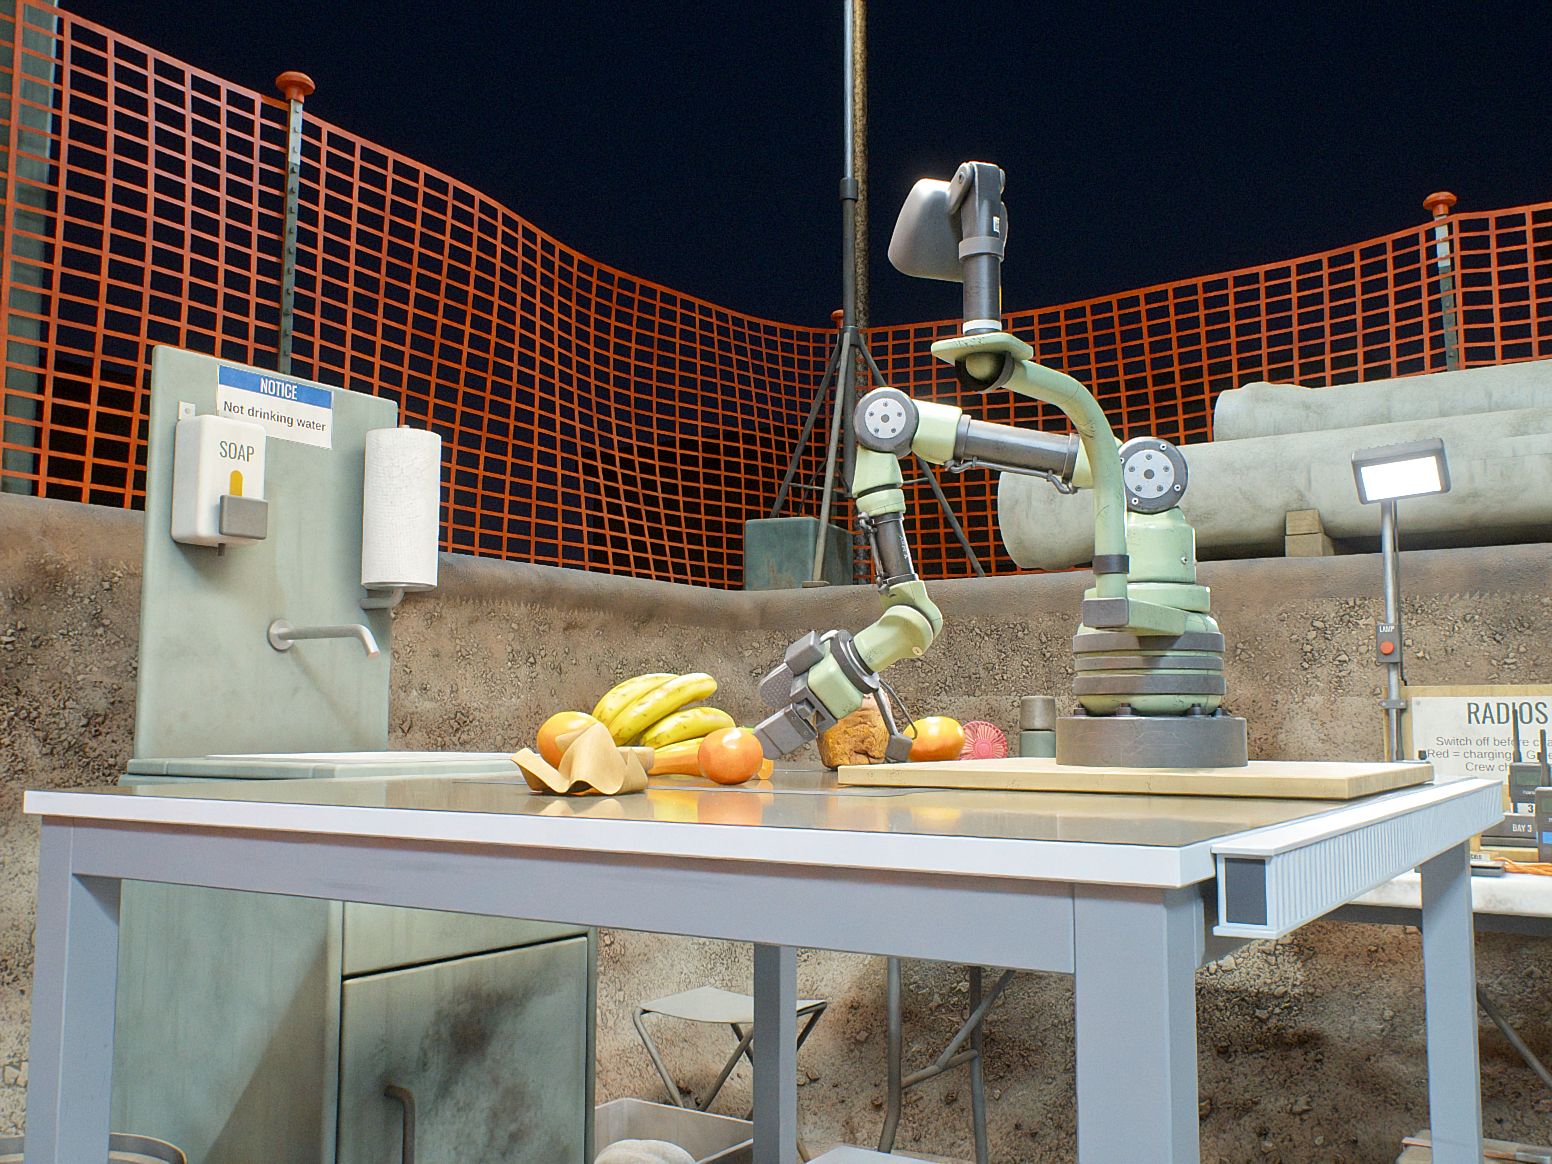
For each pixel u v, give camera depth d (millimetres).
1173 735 1278
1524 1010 2790
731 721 1782
